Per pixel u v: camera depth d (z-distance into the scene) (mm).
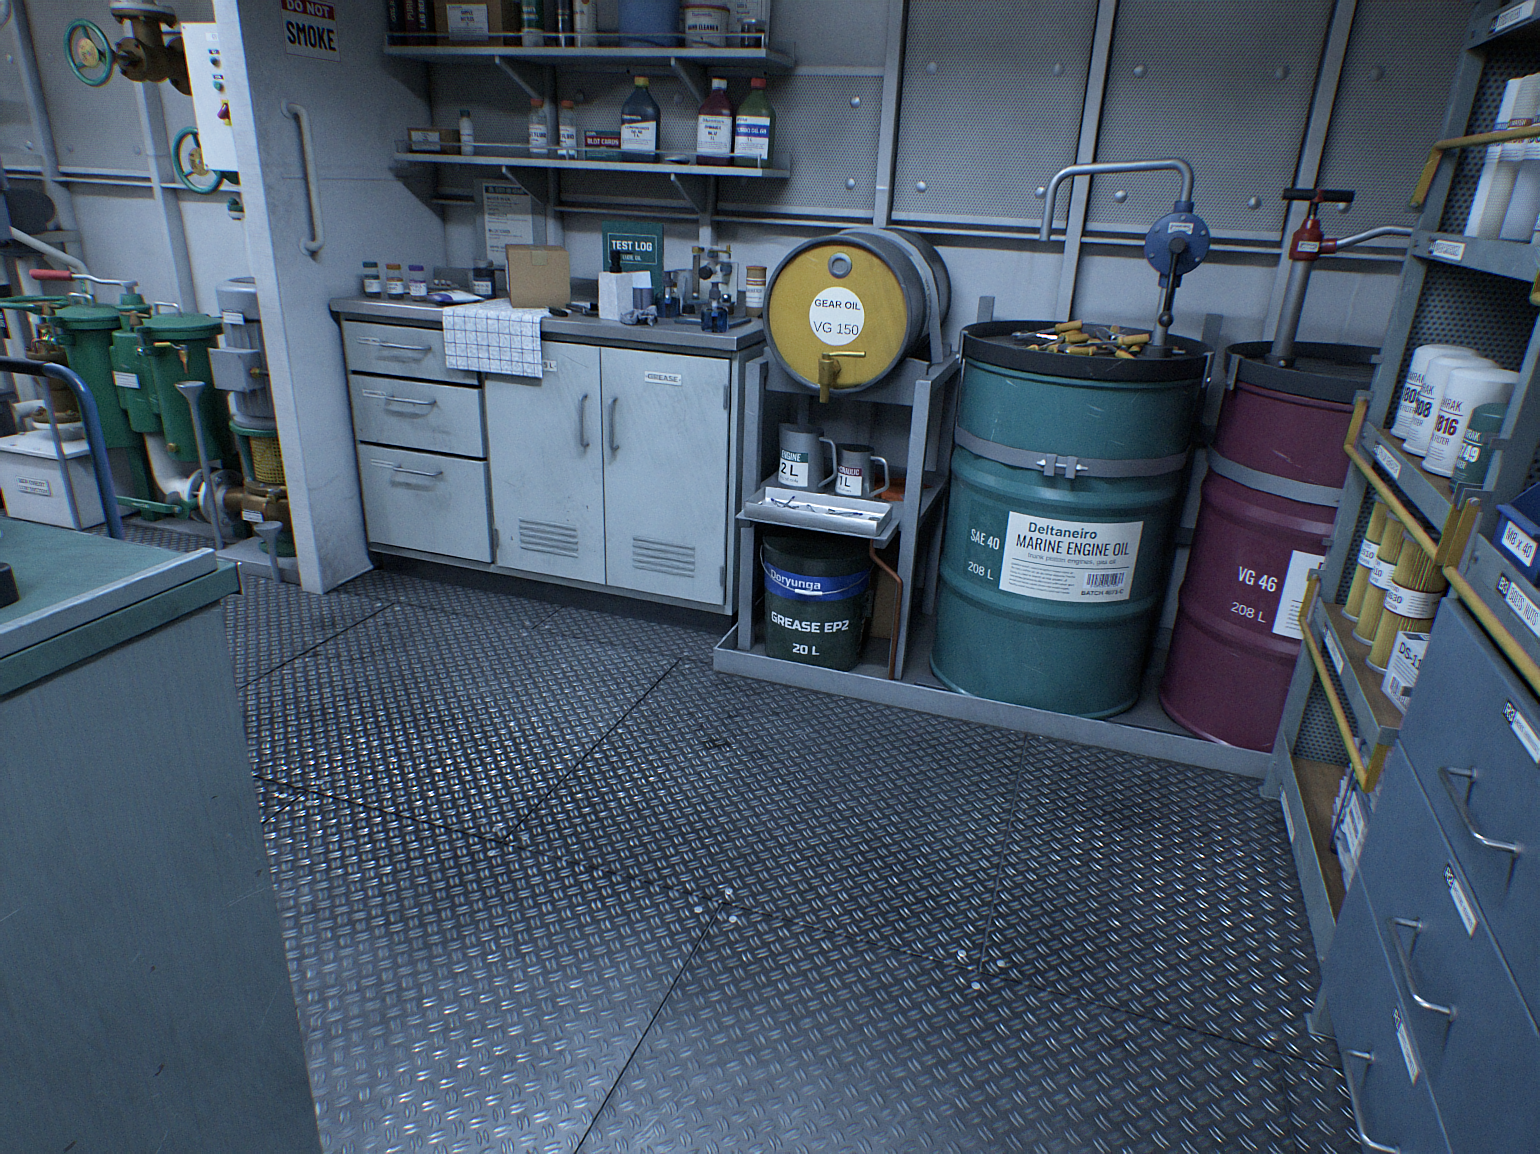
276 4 2631
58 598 880
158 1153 1003
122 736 888
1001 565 2456
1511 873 1036
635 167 2801
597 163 2833
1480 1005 1056
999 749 2453
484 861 1979
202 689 964
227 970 1053
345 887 1891
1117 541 2368
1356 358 2538
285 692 2566
